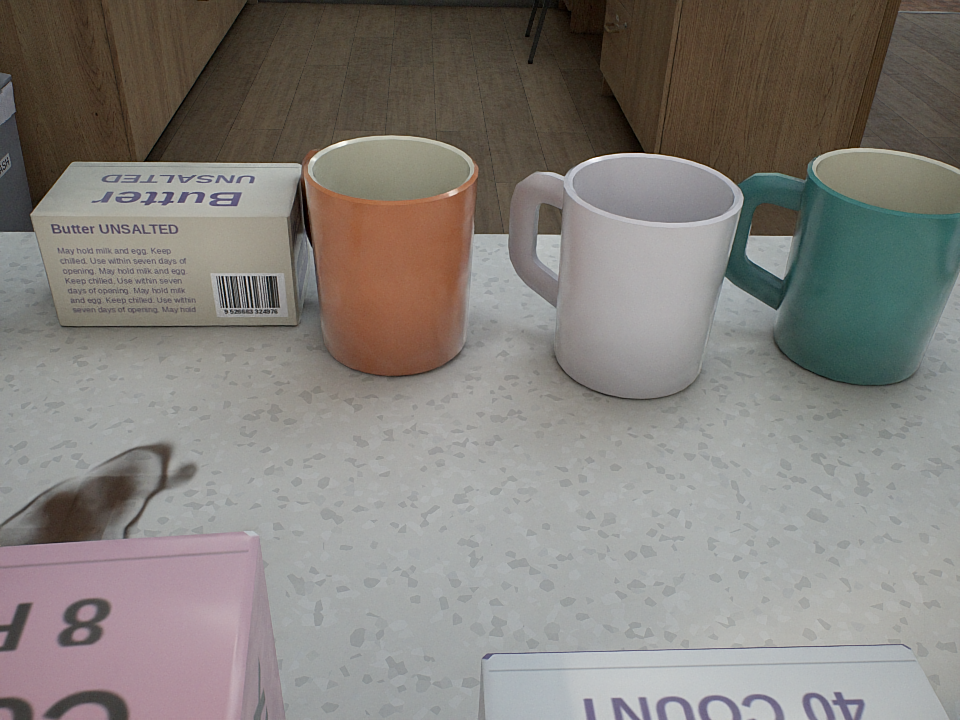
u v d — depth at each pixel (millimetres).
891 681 211
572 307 430
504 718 200
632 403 438
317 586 338
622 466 400
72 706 138
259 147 3047
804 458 408
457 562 350
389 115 3342
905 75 3963
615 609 334
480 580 343
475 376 452
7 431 406
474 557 353
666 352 423
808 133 2723
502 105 3472
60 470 386
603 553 356
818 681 211
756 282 485
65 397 428
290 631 321
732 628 328
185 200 456
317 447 404
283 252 459
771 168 2781
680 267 396
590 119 3375
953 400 448
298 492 379
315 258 435
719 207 432
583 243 406
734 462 404
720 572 350
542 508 376
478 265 547
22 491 375
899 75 3960
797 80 2629
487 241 574
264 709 167
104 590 156
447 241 415
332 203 400
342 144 447
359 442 407
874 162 465
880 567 355
